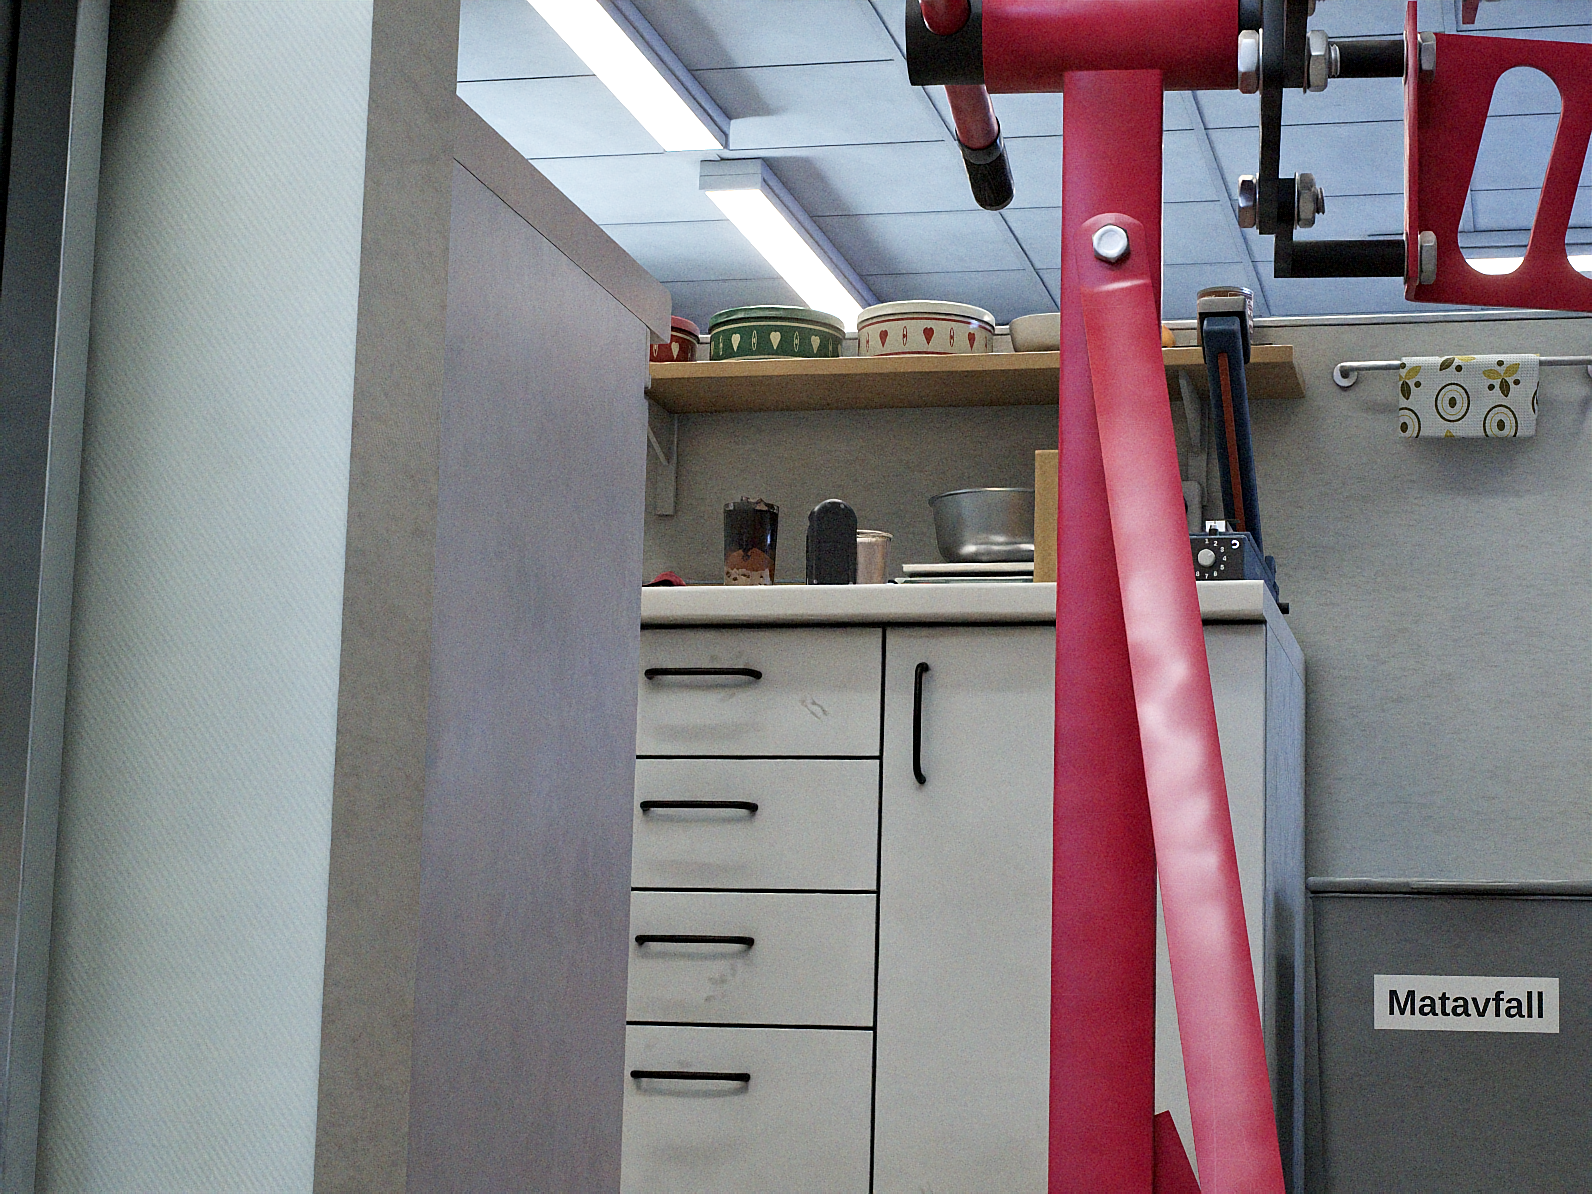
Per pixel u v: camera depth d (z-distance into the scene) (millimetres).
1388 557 3989
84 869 1472
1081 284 2167
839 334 4079
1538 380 3945
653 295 2193
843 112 7303
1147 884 2101
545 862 1945
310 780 1452
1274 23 2010
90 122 1485
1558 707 3911
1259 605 3392
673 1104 3497
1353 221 8090
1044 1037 3413
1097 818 2112
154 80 1529
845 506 3585
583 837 2022
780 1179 3456
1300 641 3998
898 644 3521
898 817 3489
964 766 3481
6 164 1474
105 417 1506
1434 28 6623
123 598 1489
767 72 7030
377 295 1507
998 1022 3428
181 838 1463
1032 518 3890
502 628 1869
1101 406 2117
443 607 1769
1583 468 3950
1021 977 3429
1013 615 3457
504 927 1867
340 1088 1451
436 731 1756
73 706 1486
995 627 3498
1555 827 3889
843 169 7756
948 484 4139
